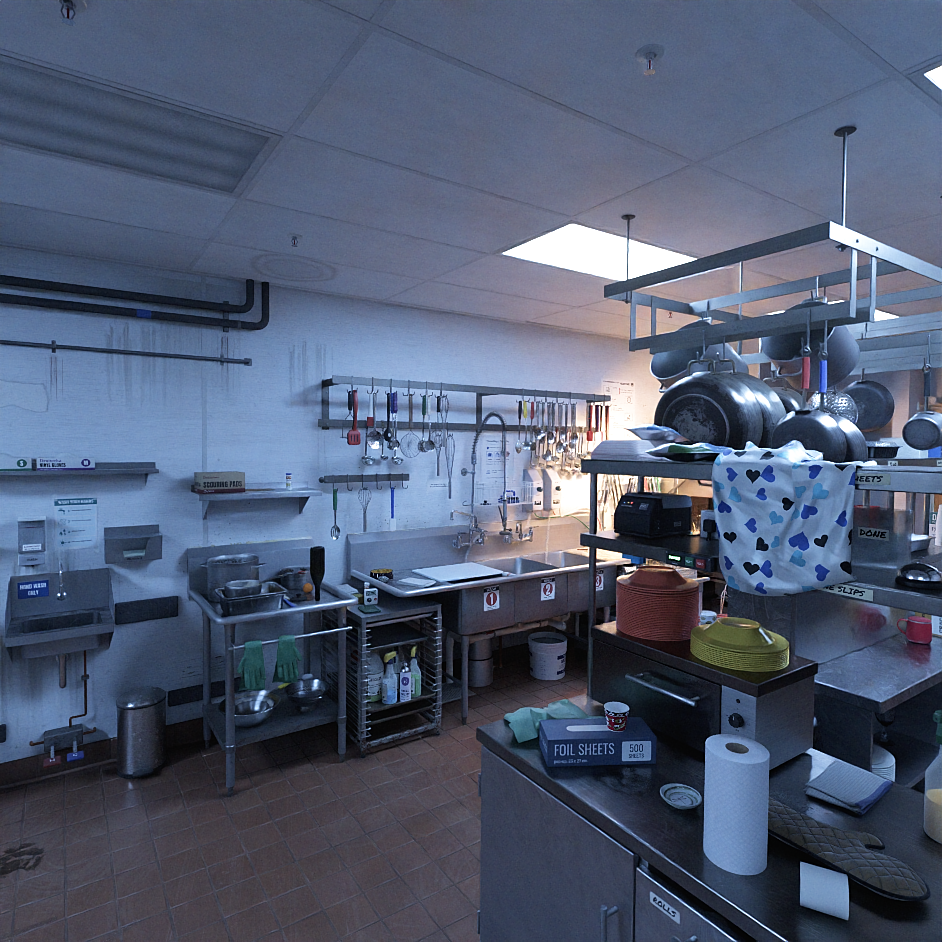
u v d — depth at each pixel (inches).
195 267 133.08
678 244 115.59
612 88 65.19
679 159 81.13
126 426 131.87
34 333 122.30
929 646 102.90
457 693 169.45
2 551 120.51
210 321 137.65
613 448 77.81
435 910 90.49
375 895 93.42
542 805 63.35
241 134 75.66
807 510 55.97
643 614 74.93
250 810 114.82
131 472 127.49
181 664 139.52
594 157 80.88
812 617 92.28
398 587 146.66
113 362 130.13
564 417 203.52
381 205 97.65
